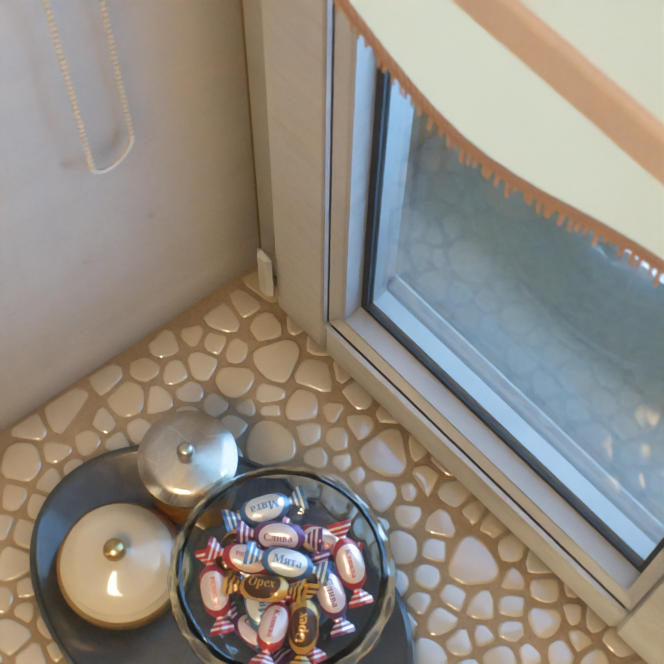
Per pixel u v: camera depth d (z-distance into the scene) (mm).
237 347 1414
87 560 1276
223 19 1057
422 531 1361
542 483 1295
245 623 1218
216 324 1421
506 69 626
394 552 1353
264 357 1410
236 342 1416
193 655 1303
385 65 699
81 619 1313
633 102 568
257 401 1399
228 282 1436
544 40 578
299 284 1321
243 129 1207
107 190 1151
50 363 1337
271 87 1054
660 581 1154
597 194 640
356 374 1378
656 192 603
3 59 938
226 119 1176
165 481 1265
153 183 1187
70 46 970
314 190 1131
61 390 1399
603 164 619
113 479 1353
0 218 1088
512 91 635
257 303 1428
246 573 1212
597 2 543
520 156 669
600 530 1276
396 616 1315
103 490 1349
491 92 649
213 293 1432
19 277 1176
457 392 1314
